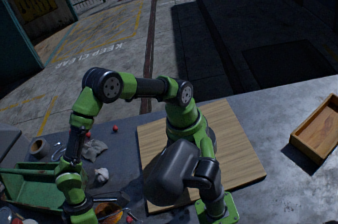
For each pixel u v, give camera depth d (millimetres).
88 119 415
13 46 3572
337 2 2289
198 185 256
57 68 3833
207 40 3119
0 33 3362
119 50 3589
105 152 968
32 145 1059
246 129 868
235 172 734
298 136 766
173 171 264
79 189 436
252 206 655
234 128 862
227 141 829
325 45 2441
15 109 3271
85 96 412
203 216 348
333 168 647
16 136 1647
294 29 2845
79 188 437
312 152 671
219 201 288
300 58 2382
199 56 2876
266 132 832
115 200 474
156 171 282
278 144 781
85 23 5314
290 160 723
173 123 698
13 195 867
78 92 3029
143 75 2884
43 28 5823
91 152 952
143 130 975
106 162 927
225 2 4020
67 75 3501
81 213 427
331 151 666
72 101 2914
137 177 841
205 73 2599
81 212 427
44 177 943
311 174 662
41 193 881
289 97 919
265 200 655
